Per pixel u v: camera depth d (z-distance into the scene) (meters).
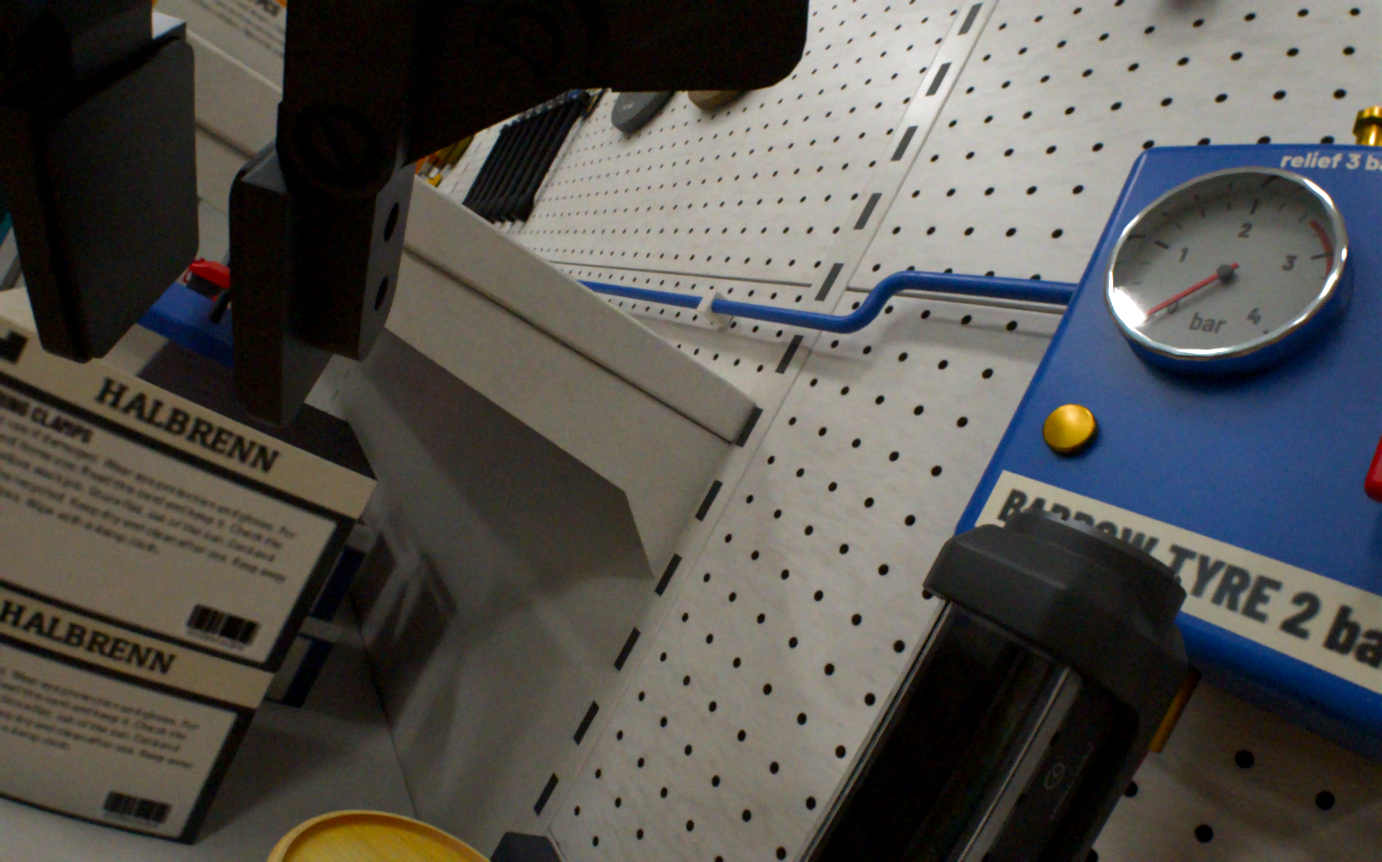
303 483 0.354
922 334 0.356
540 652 0.487
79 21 0.068
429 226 0.313
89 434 0.301
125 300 0.095
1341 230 0.161
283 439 0.348
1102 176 0.313
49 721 0.317
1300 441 0.162
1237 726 0.193
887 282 0.360
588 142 0.914
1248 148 0.202
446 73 0.070
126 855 0.332
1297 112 0.251
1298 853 0.166
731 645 0.360
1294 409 0.166
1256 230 0.189
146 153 0.088
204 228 3.766
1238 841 0.179
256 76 0.265
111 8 0.073
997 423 0.302
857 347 0.386
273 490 0.348
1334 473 0.153
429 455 0.842
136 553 0.322
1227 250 0.193
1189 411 0.186
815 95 0.537
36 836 0.305
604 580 0.468
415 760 0.552
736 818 0.312
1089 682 0.124
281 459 0.347
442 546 0.694
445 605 0.631
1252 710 0.192
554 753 0.426
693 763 0.345
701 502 0.426
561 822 0.395
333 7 0.061
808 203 0.481
